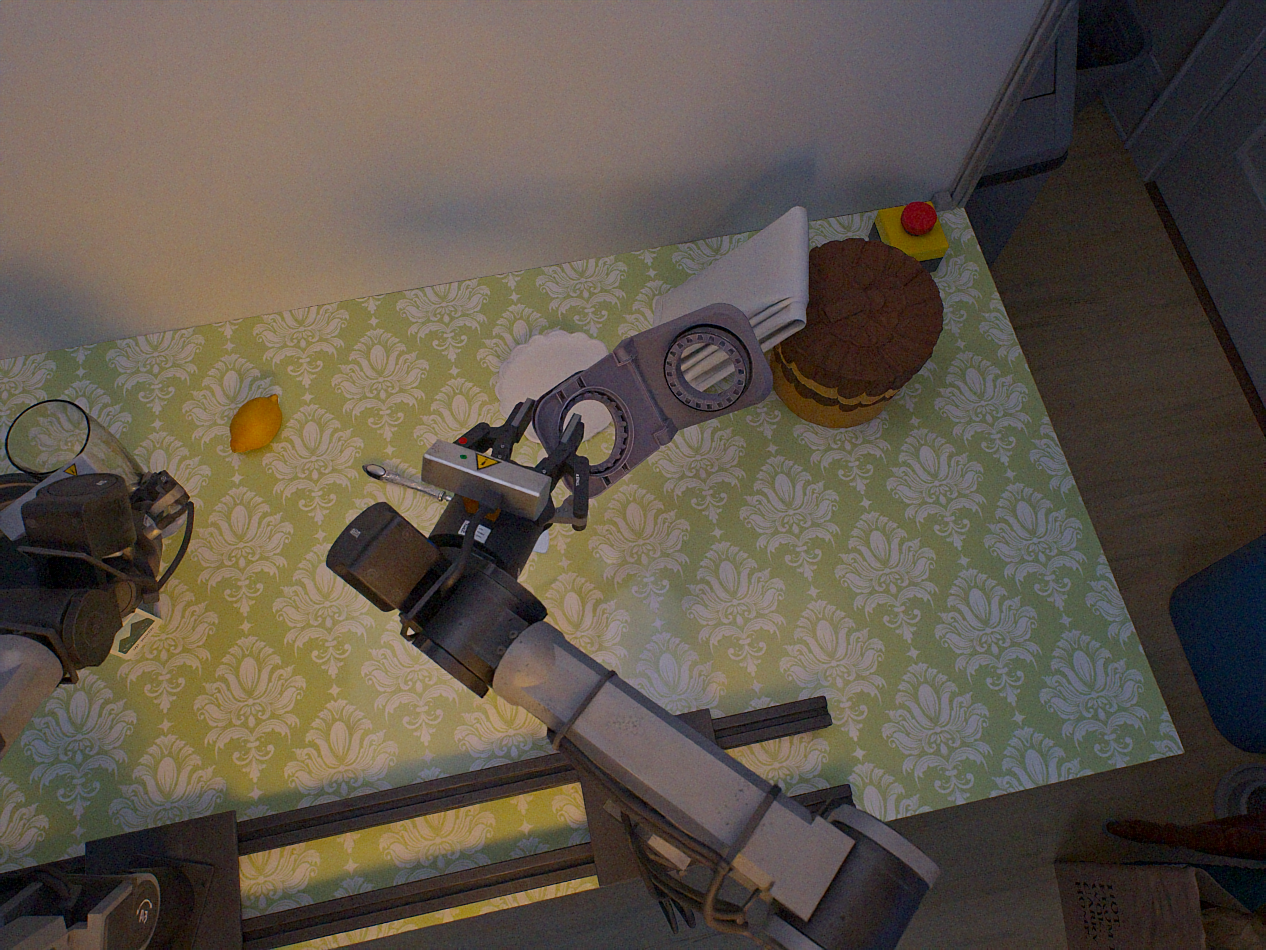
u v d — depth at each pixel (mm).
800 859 495
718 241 1162
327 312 1119
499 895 862
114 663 965
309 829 881
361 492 1036
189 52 762
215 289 1053
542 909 1584
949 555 1017
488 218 1037
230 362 1093
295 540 1015
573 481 772
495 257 1107
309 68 801
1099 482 1878
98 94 781
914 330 955
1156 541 1834
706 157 1018
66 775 925
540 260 1132
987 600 1000
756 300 931
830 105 982
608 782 526
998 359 1106
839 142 1042
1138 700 963
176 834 873
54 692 954
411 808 889
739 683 965
